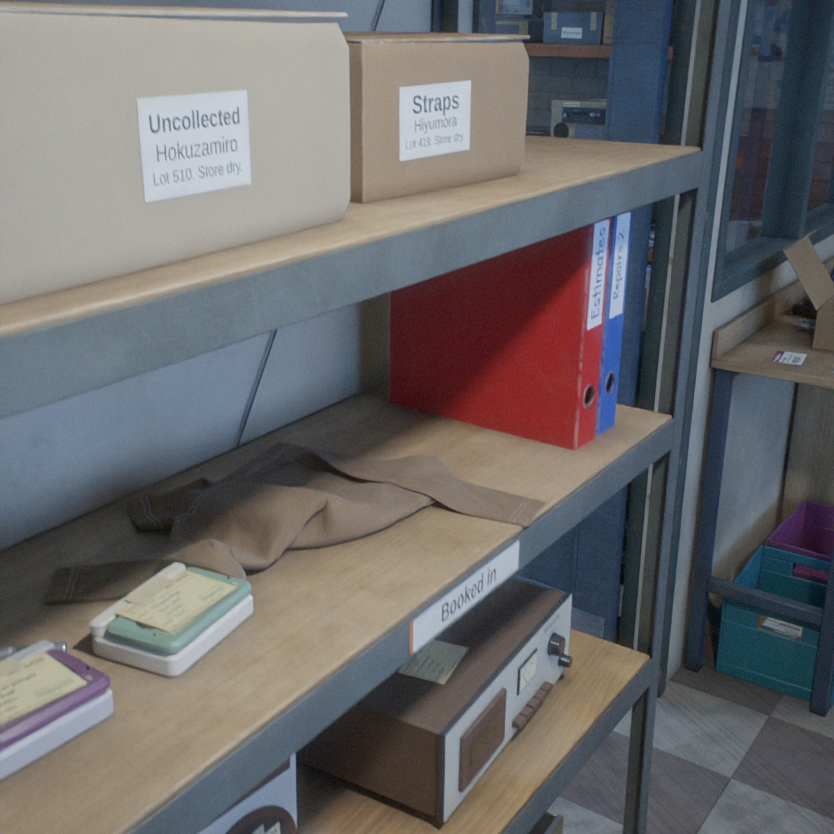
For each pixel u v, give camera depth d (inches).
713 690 118.71
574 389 51.69
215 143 28.49
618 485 52.54
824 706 114.56
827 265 138.31
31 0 39.20
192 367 49.21
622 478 52.80
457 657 52.59
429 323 55.52
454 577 40.79
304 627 37.30
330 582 40.22
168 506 45.68
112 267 26.35
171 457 49.25
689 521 115.51
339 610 38.37
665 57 97.64
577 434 52.32
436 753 47.75
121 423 46.37
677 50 97.64
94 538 43.41
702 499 115.64
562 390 52.08
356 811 49.96
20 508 42.98
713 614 130.14
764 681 119.26
